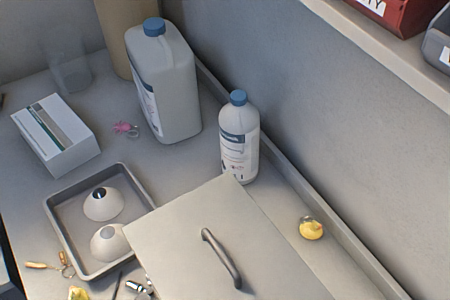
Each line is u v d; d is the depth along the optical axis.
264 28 0.919
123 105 1.241
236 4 0.982
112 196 1.006
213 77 1.225
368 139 0.766
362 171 0.823
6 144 1.165
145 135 1.166
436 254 0.734
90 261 0.940
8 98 1.277
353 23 0.403
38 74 1.340
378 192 0.806
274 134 1.092
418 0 0.353
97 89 1.287
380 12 0.372
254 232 0.613
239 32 1.027
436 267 0.749
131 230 0.623
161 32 0.981
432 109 0.610
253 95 1.105
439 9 0.379
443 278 0.745
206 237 0.582
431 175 0.666
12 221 1.015
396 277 0.874
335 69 0.765
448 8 0.325
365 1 0.381
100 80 1.311
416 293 0.835
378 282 0.869
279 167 1.056
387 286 0.844
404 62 0.367
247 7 0.945
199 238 0.611
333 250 0.939
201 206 0.643
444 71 0.347
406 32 0.374
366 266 0.884
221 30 1.110
